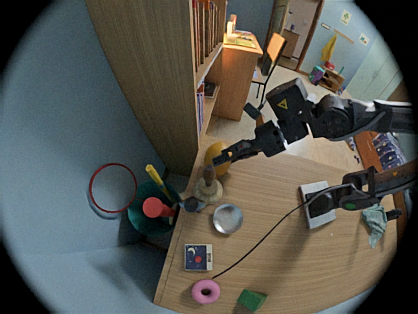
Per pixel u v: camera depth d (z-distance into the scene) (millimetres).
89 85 240
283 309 158
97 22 152
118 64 271
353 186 160
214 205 325
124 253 429
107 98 319
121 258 371
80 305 78
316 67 1687
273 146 225
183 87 317
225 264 248
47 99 141
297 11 1551
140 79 314
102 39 198
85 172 294
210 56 453
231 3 1373
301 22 1769
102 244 366
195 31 248
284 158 389
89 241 301
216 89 868
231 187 348
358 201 145
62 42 114
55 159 193
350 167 970
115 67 281
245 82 893
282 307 162
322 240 244
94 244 323
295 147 1119
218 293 195
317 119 150
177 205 481
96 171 325
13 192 82
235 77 880
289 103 176
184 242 278
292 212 301
